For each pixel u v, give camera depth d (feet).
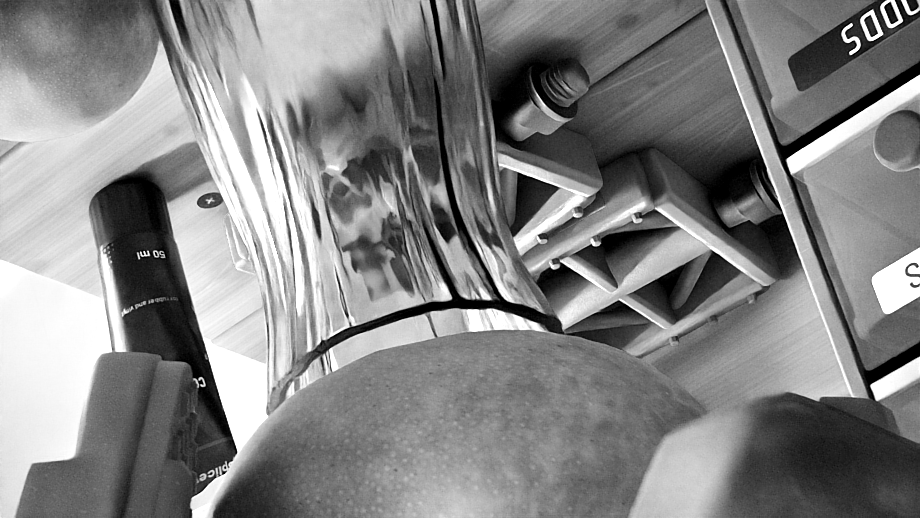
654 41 2.734
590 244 2.997
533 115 2.686
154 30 2.320
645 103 2.829
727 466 0.432
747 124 2.914
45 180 2.678
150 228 2.677
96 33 2.251
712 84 2.830
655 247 2.988
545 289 3.050
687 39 2.747
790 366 3.072
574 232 2.899
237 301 2.965
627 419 0.955
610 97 2.803
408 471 0.941
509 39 2.668
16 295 4.118
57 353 4.018
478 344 0.993
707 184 3.001
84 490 0.881
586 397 0.957
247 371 3.751
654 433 0.958
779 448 0.429
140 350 2.613
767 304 3.117
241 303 2.970
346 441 0.958
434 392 0.963
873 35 2.461
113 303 2.648
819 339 3.057
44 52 2.241
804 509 0.427
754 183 2.938
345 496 0.948
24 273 4.121
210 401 2.580
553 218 2.846
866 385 2.366
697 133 2.905
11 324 4.105
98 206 2.702
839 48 2.481
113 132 2.637
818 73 2.488
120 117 2.619
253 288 2.950
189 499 0.899
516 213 2.882
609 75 2.774
